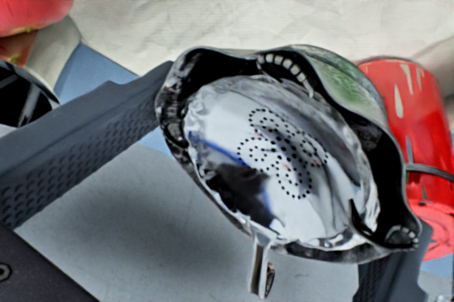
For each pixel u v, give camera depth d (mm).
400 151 129
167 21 332
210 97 163
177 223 840
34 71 298
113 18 335
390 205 159
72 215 729
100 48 361
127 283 737
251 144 177
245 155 181
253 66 183
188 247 833
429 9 300
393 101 308
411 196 266
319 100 134
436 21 307
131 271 749
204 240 860
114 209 777
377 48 331
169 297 770
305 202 174
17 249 104
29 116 347
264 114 163
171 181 871
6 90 354
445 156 290
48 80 307
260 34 332
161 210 831
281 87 139
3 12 247
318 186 168
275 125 165
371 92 156
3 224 108
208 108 168
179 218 847
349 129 134
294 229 179
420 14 304
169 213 839
